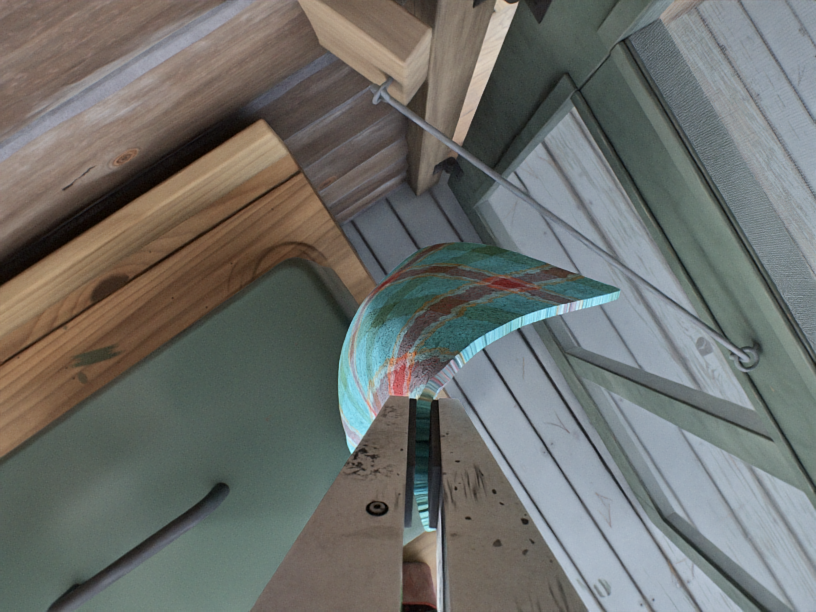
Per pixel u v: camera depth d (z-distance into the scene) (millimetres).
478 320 209
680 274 471
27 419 534
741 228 373
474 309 222
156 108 401
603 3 367
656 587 1360
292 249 537
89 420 381
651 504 1181
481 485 130
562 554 1354
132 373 381
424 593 479
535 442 1349
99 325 534
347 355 309
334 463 384
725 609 1364
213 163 465
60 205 440
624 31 356
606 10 368
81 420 381
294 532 384
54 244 524
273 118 541
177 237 535
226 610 384
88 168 417
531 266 294
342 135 703
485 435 1347
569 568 1355
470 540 113
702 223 406
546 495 1352
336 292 415
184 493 382
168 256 539
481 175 955
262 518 384
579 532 1355
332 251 537
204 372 382
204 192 494
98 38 303
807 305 374
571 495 1353
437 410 162
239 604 384
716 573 979
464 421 156
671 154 384
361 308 319
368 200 1244
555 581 105
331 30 403
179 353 381
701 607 1363
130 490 382
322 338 383
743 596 892
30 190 403
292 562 105
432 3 431
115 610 383
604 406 1167
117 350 535
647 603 1363
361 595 99
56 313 533
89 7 280
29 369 534
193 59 384
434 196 1342
